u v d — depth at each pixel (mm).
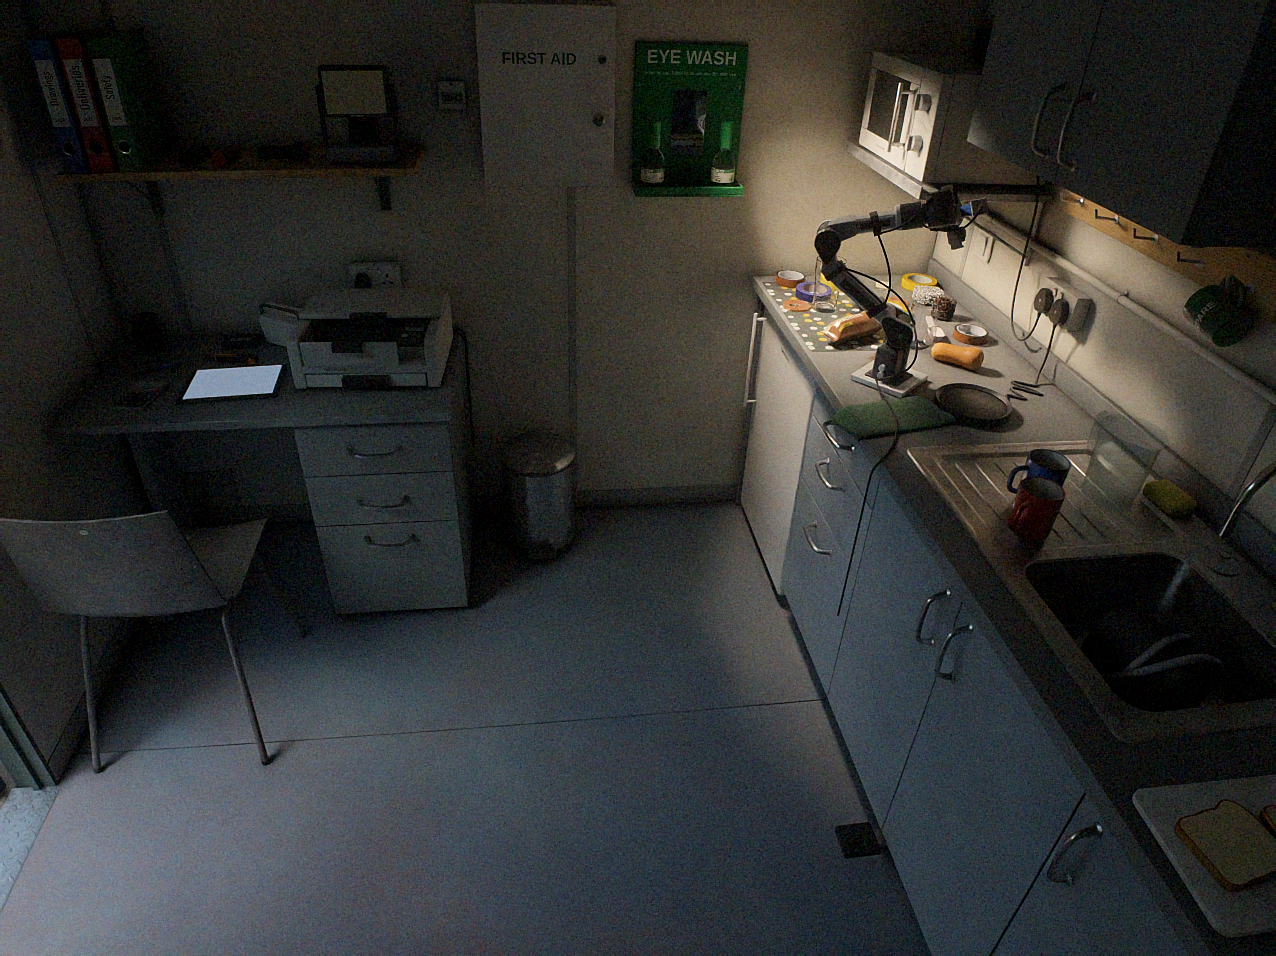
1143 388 1795
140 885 1820
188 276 2437
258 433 2578
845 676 2096
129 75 1972
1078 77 1509
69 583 1773
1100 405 1913
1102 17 1432
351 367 2229
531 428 2889
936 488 1659
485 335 2673
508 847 1948
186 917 1767
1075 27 1506
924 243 2693
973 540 1521
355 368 2231
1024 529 1524
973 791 1480
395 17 2135
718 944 1773
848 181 2544
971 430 1869
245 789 2045
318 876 1865
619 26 2220
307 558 2803
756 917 1826
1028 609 1364
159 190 2291
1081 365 2002
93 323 2322
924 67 1997
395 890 1846
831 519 2151
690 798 2080
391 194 2388
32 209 2028
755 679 2423
